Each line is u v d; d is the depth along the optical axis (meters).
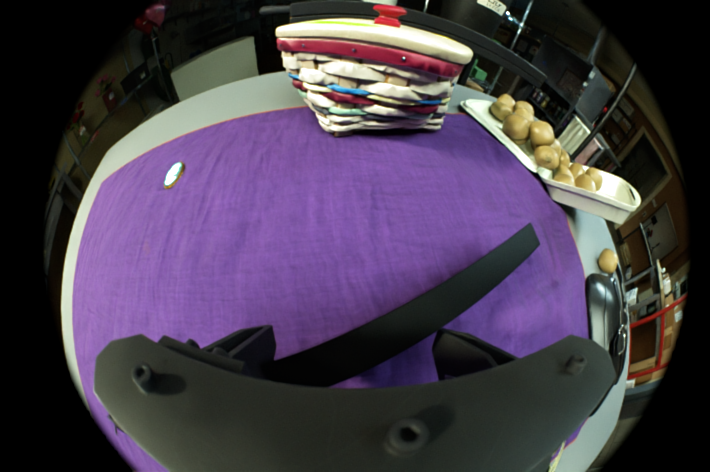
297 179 0.182
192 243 0.141
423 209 0.185
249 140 0.200
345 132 0.209
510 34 1.471
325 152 0.201
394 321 0.078
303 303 0.137
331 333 0.131
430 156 0.220
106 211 0.126
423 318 0.081
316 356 0.069
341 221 0.168
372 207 0.178
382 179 0.194
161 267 0.125
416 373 0.125
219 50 0.673
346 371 0.069
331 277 0.148
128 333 0.086
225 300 0.128
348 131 0.209
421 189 0.195
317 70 0.146
